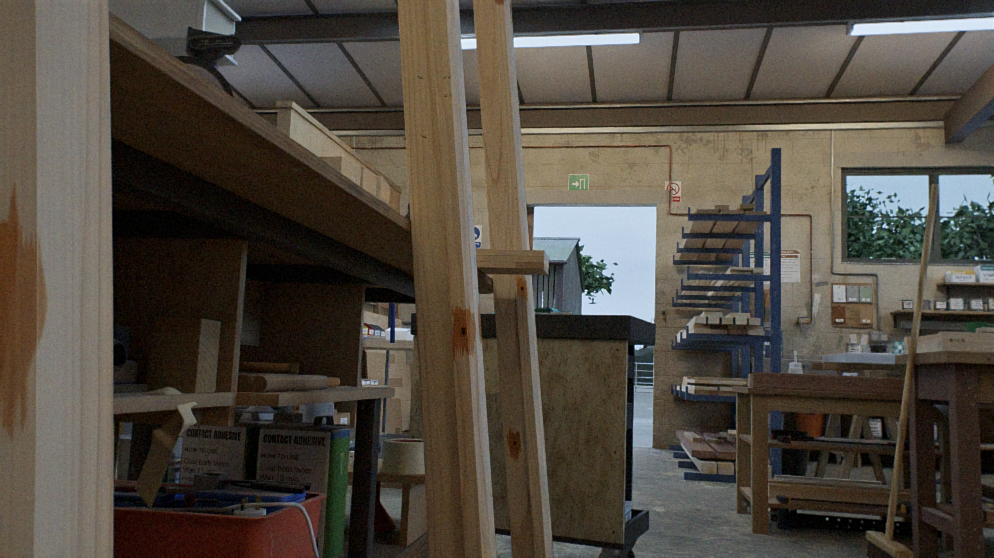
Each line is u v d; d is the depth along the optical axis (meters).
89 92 0.376
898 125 7.375
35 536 0.319
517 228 2.041
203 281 1.180
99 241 0.372
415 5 1.338
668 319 7.565
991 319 7.103
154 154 0.871
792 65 6.978
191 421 1.017
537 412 1.984
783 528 3.611
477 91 7.826
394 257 1.602
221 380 1.157
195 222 1.181
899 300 7.245
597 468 2.415
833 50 6.688
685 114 7.760
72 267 0.353
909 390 3.013
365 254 1.559
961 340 2.834
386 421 6.525
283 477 1.663
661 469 5.754
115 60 0.601
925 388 3.079
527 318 2.010
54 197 0.346
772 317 5.251
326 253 1.362
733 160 7.636
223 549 1.238
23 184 0.334
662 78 7.341
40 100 0.344
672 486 4.874
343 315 1.757
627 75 7.316
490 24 2.131
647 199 7.726
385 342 4.384
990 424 6.956
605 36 6.086
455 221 1.270
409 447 1.866
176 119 0.740
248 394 1.167
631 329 2.432
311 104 8.373
